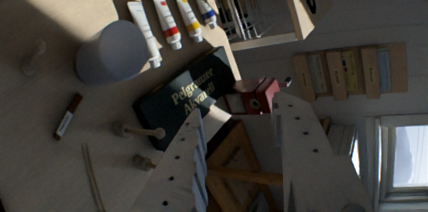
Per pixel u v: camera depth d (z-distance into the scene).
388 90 1.106
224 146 1.440
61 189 0.212
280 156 1.676
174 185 0.070
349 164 0.062
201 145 0.101
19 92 0.174
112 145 0.293
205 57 0.446
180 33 0.420
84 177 0.247
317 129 0.091
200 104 0.429
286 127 0.092
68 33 0.234
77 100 0.242
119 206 0.287
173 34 0.377
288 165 0.072
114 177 0.289
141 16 0.326
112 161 0.290
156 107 0.343
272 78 0.511
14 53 0.165
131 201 0.308
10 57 0.160
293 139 0.086
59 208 0.203
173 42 0.384
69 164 0.230
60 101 0.227
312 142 0.084
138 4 0.329
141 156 0.328
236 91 0.505
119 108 0.309
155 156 0.360
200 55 0.467
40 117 0.200
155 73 0.370
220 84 0.481
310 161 0.064
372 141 1.295
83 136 0.254
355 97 1.222
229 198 1.443
